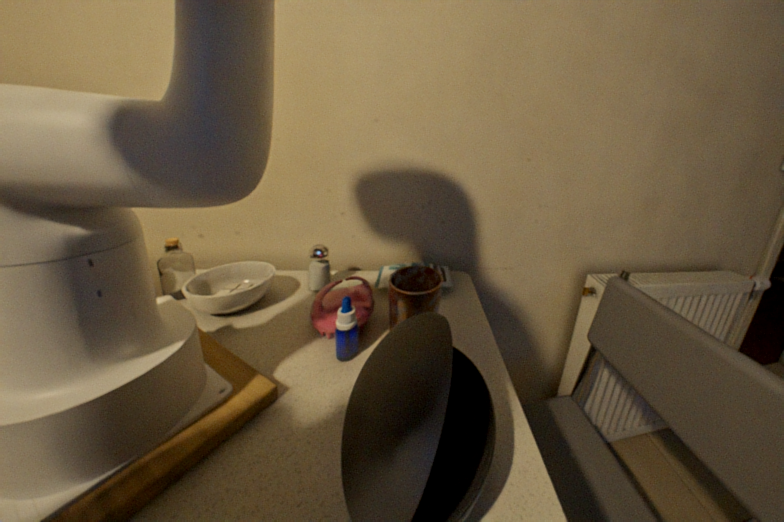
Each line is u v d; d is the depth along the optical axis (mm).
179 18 135
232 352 293
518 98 534
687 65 611
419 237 558
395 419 150
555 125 568
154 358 183
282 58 423
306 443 214
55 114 125
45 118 123
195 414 205
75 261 146
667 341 376
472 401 249
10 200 125
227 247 473
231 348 299
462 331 381
